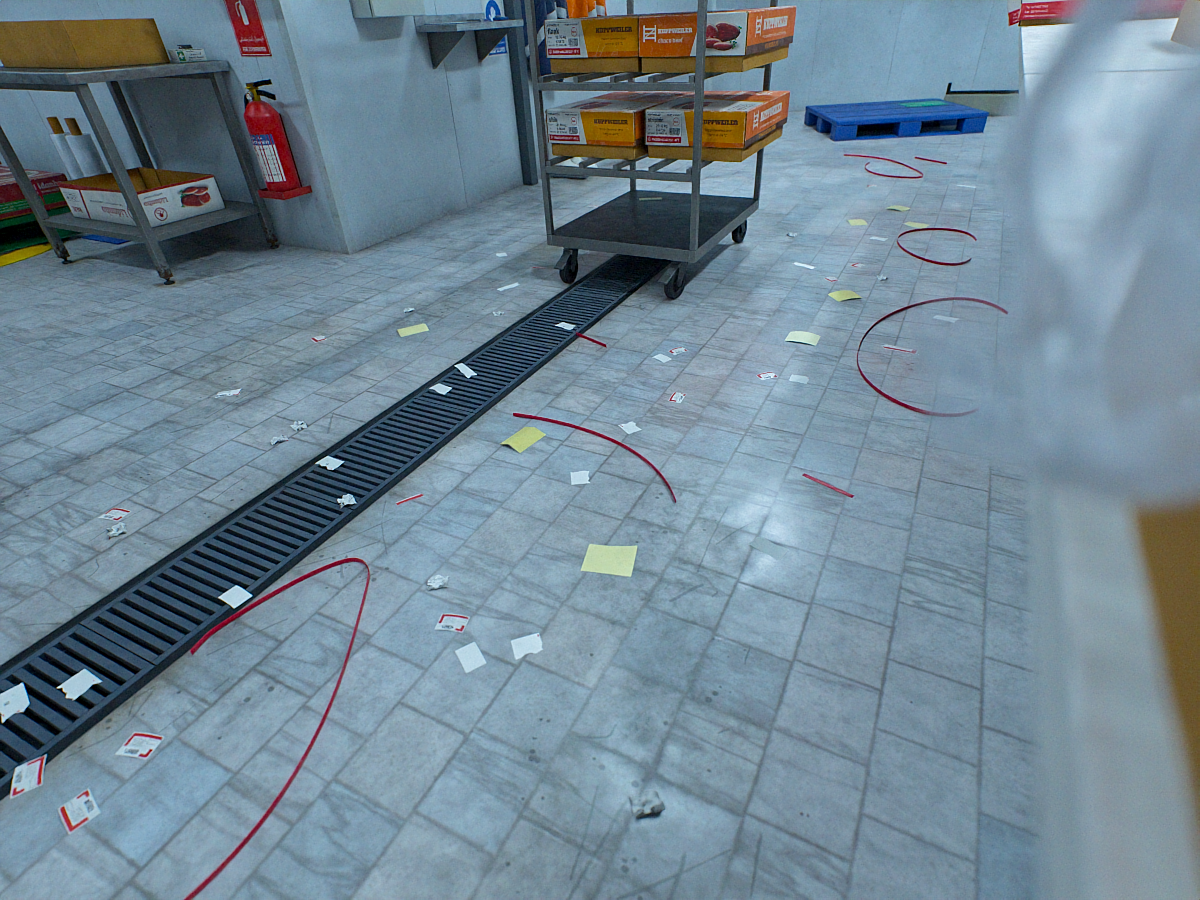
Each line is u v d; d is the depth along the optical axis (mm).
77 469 1800
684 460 1712
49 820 1007
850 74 6504
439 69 3622
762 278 2813
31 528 1595
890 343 2233
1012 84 5997
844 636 1219
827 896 872
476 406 1997
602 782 1009
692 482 1631
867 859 907
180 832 980
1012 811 953
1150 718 155
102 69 2663
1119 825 136
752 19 2160
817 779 1000
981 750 1029
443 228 3697
